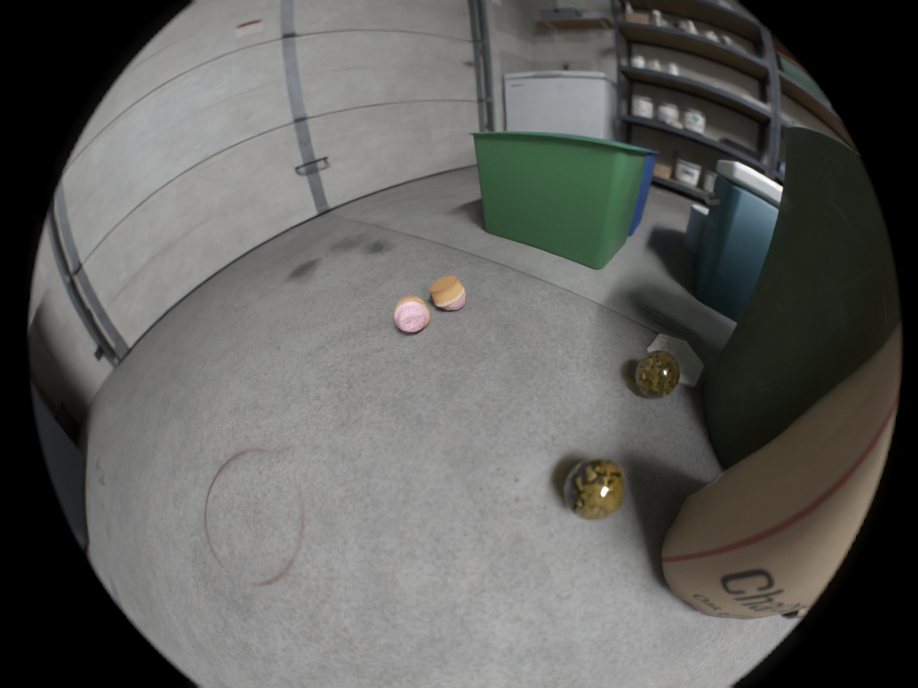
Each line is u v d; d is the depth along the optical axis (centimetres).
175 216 58.8
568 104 134.1
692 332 40.9
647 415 30.8
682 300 48.1
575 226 54.0
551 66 150.5
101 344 37.2
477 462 29.5
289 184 97.4
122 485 17.0
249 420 34.3
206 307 66.2
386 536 23.4
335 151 105.1
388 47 81.4
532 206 58.6
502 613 16.7
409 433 32.7
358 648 12.9
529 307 48.9
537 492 26.1
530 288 53.3
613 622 13.4
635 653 9.3
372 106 102.3
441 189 123.7
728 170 27.8
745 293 36.4
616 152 36.4
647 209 98.0
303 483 27.5
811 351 9.4
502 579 19.5
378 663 11.7
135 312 55.5
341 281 62.3
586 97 121.7
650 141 147.4
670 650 7.5
